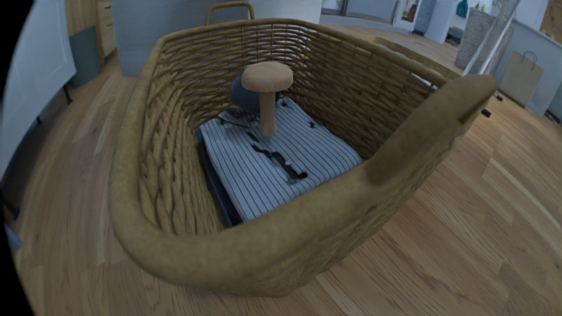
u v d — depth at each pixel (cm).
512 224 31.3
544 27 158.0
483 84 5.4
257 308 17.1
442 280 22.5
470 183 38.3
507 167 46.9
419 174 12.3
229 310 16.0
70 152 19.9
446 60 160.8
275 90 20.5
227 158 24.0
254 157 24.8
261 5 37.8
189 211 11.5
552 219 34.0
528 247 27.2
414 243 26.5
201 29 24.8
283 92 42.5
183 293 15.4
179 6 33.0
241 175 22.0
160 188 8.4
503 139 60.6
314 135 29.2
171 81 23.7
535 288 20.4
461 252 26.0
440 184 36.4
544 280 21.3
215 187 23.6
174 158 14.1
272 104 23.9
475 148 49.8
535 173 49.1
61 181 14.6
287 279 8.9
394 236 27.0
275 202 20.5
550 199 40.4
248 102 27.4
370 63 25.1
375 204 9.2
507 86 128.5
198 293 16.2
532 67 104.3
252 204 19.4
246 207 19.0
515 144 61.0
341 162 26.0
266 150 28.5
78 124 26.4
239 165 23.1
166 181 9.1
